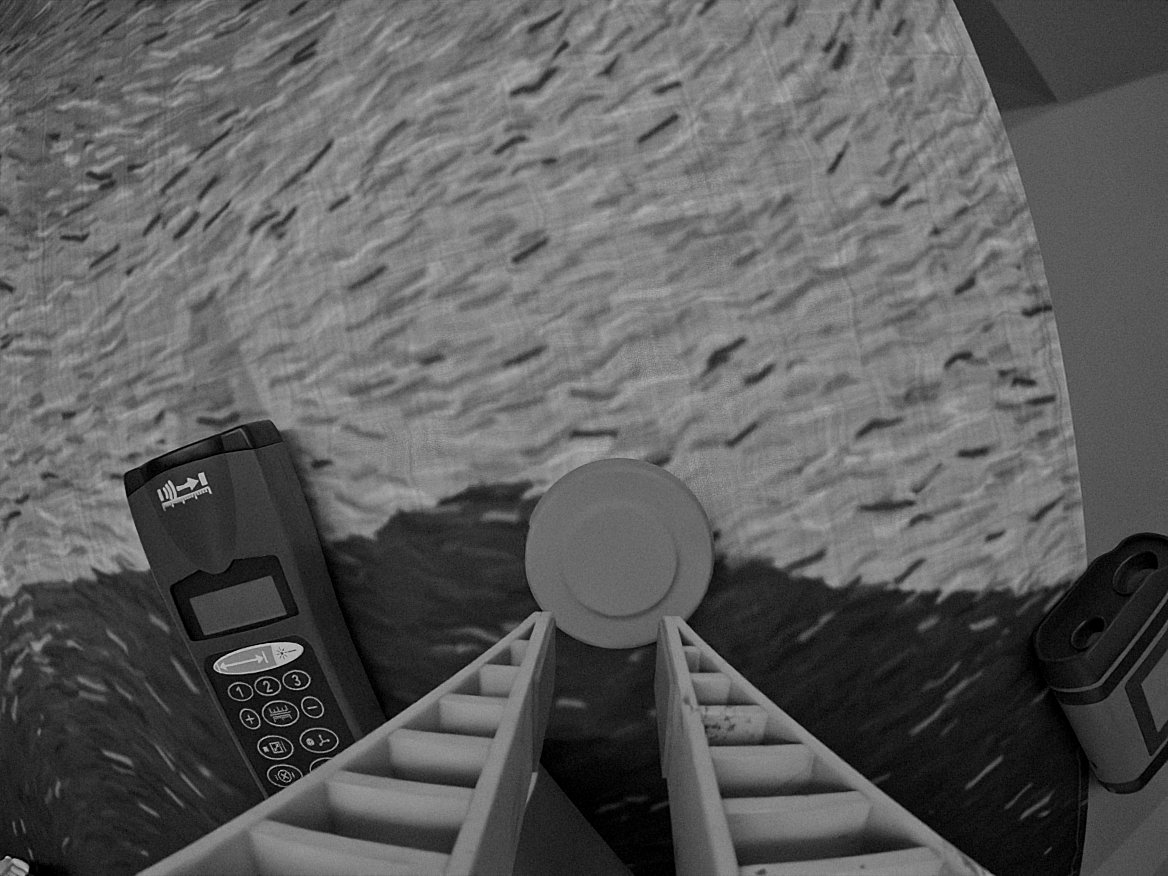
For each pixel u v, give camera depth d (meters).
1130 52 0.239
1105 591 0.235
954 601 0.251
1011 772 0.251
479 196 0.255
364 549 0.260
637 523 0.225
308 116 0.257
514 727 0.098
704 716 0.105
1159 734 0.207
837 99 0.247
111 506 0.265
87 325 0.264
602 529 0.225
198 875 0.056
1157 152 0.240
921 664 0.252
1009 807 0.251
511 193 0.254
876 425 0.251
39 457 0.267
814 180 0.249
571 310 0.254
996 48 0.244
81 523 0.267
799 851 0.076
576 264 0.254
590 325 0.254
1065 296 0.246
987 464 0.249
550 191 0.254
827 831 0.075
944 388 0.249
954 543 0.250
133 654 0.263
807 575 0.253
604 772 0.259
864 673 0.253
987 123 0.244
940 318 0.248
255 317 0.260
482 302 0.256
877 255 0.249
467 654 0.260
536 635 0.141
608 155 0.252
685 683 0.117
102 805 0.272
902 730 0.253
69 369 0.265
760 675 0.255
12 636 0.272
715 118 0.250
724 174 0.251
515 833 0.097
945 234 0.247
